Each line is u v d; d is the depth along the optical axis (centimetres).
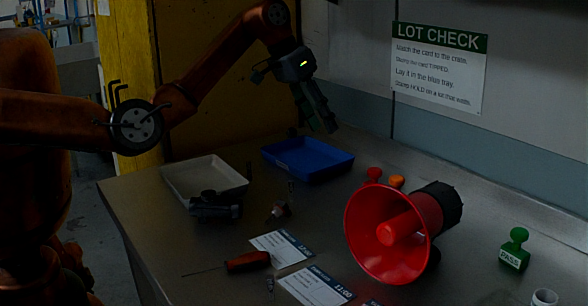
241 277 70.2
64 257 134.2
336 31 117.8
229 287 67.8
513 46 77.1
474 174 88.8
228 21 115.5
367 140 113.9
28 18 816.1
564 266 67.9
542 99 75.0
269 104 131.7
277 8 87.6
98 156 355.2
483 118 87.2
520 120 80.0
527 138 79.7
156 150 123.0
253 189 98.6
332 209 89.7
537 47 73.0
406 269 65.2
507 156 84.5
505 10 76.3
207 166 109.5
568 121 71.6
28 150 81.6
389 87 107.3
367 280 68.6
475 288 65.1
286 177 103.8
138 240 80.1
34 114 69.0
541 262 69.6
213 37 114.6
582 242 70.7
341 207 90.3
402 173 104.2
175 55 110.2
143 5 103.5
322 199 93.7
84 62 291.0
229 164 111.5
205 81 87.3
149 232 82.7
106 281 205.4
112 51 143.5
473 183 89.3
